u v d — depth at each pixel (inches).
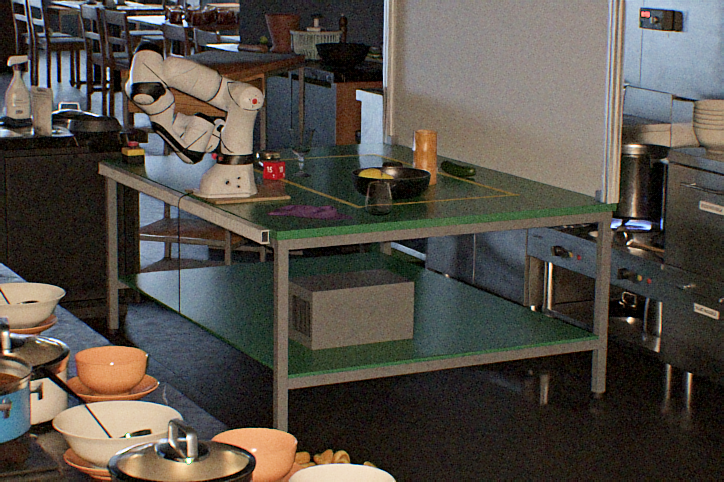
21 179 271.35
